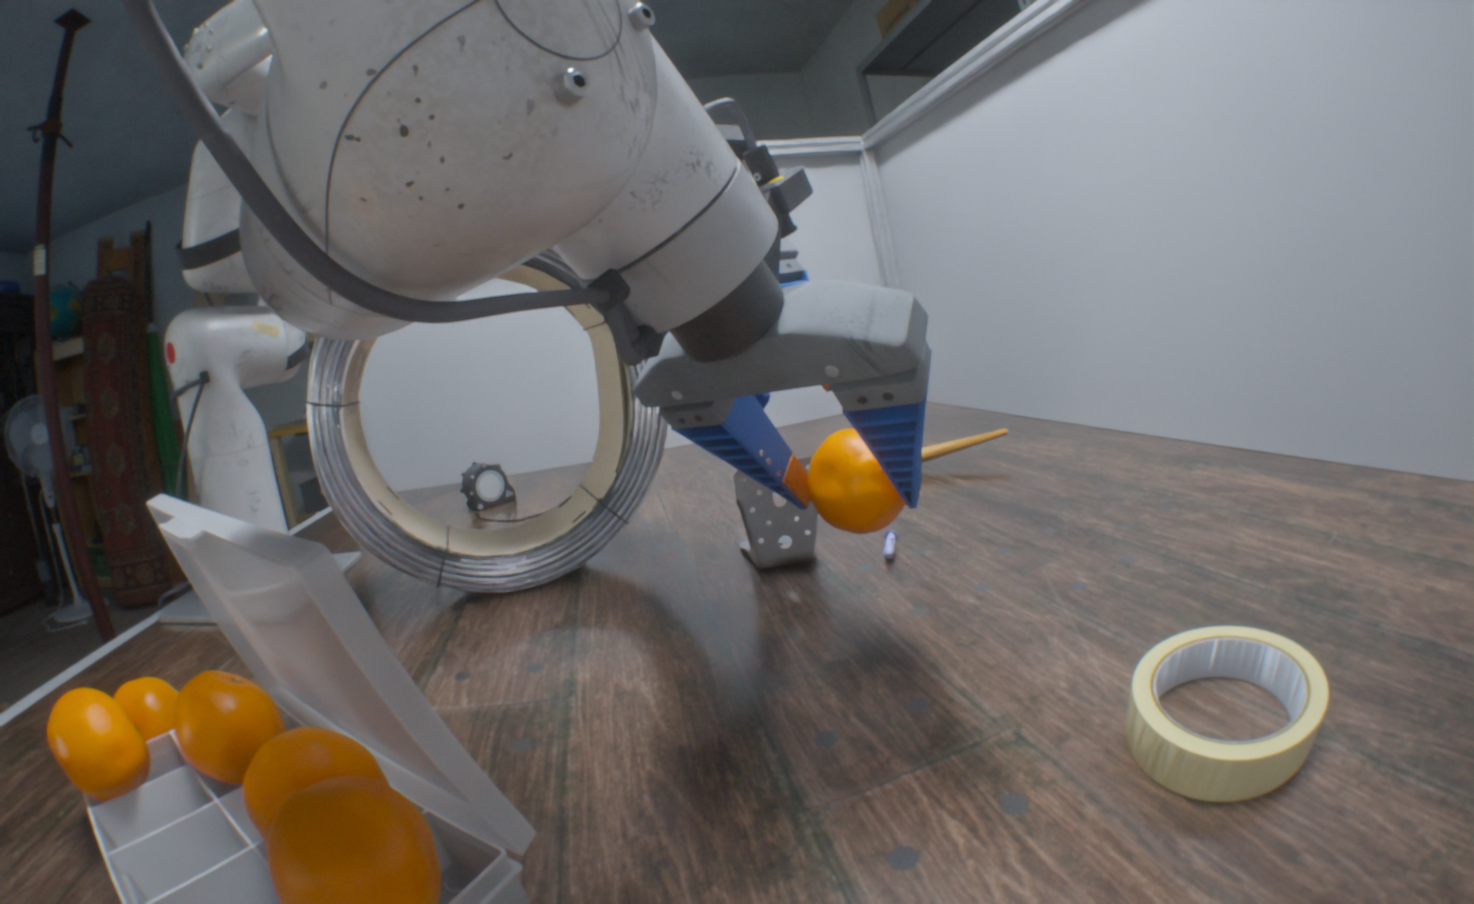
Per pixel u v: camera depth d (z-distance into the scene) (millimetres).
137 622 1809
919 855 147
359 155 67
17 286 2014
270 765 128
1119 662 213
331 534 717
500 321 1012
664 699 288
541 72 73
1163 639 213
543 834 187
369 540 415
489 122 70
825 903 136
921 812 168
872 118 1721
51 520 2138
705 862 166
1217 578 238
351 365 426
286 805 104
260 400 2719
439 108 66
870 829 167
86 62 1225
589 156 84
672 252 177
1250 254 368
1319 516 232
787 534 440
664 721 267
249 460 475
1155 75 430
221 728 159
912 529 469
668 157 167
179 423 2592
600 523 495
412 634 396
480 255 90
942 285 952
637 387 275
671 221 173
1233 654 161
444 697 304
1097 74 511
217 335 455
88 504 2427
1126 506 385
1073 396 667
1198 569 257
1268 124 311
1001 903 112
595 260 183
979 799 165
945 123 841
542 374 1025
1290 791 84
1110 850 113
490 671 336
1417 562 124
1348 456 267
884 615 337
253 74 390
